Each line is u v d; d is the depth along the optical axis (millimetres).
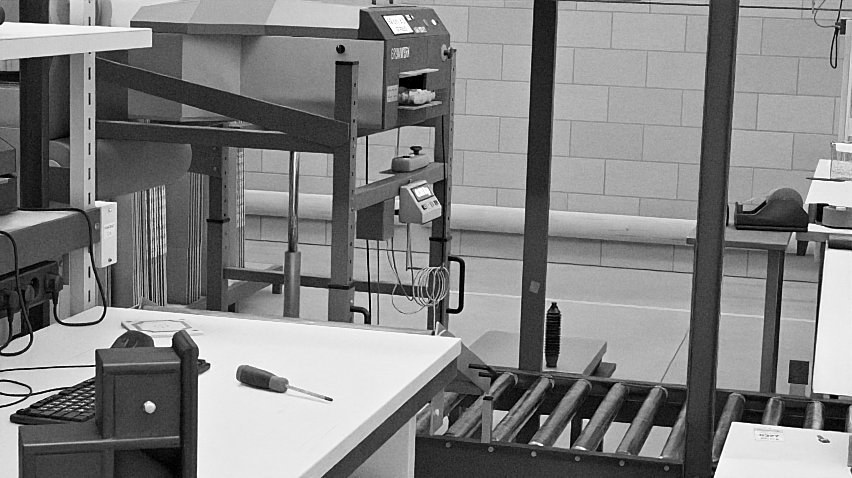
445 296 5663
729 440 3320
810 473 3116
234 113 4771
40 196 3997
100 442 2069
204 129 4819
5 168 3257
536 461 3807
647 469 3743
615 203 9234
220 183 5857
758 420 4342
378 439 2736
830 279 4629
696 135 9067
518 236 9402
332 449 2475
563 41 9180
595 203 9263
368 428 2653
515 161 9346
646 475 3745
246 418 2622
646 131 9133
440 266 5222
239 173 7957
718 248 3599
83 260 3366
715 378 3611
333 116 4884
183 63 4857
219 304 5918
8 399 2689
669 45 9035
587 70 9169
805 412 4203
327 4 4933
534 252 4465
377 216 5003
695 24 8984
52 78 5111
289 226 5314
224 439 2503
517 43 9248
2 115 6673
